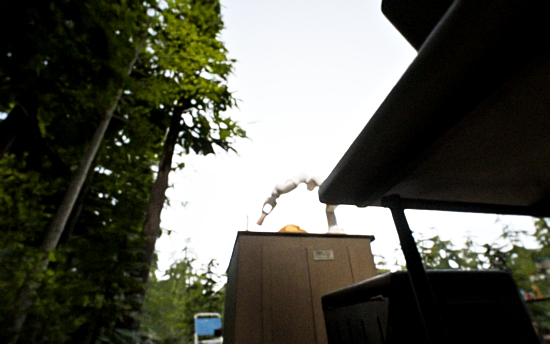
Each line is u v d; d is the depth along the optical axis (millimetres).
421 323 533
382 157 391
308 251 1343
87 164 5452
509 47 243
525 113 323
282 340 1103
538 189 517
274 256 1292
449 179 462
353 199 513
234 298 1229
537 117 331
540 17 221
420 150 342
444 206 455
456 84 278
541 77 276
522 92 293
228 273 1916
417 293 363
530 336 580
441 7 408
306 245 1364
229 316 1443
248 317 1120
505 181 479
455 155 396
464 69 262
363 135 376
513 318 592
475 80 275
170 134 10503
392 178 397
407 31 467
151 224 8353
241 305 1139
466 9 225
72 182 5118
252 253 1275
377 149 373
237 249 1305
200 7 15639
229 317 1437
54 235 4538
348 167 419
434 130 322
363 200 468
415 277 371
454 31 237
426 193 506
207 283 7942
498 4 210
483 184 485
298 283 1248
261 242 1316
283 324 1137
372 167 414
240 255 1256
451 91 286
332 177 469
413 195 511
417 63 279
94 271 5716
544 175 467
